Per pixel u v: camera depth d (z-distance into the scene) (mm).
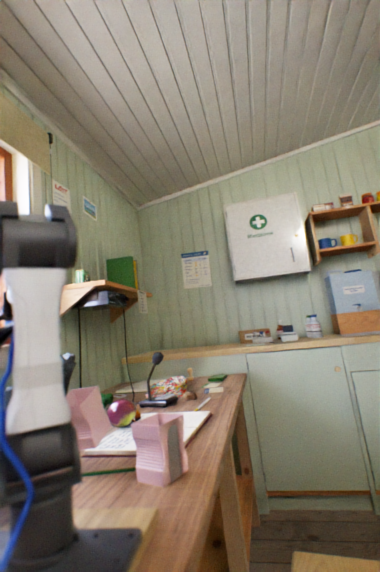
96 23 1165
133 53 1318
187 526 403
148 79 1462
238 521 956
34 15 1087
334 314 2067
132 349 2093
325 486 1559
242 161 2413
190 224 2524
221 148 2157
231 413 915
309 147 2407
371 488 1518
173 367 1807
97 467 622
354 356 1623
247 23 1333
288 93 1806
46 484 357
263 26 1358
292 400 1651
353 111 2164
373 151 2319
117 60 1329
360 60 1706
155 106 1633
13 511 330
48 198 1449
